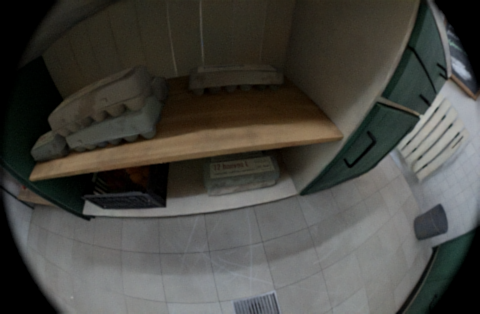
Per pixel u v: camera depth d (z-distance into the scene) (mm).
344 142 314
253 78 363
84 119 159
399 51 101
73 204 344
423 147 549
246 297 385
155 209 505
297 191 600
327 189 736
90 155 215
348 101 273
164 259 454
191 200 553
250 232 580
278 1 299
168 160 242
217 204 553
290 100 391
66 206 309
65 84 249
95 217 484
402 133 371
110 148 234
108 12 160
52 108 226
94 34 193
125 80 151
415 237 429
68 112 124
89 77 311
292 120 324
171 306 312
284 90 435
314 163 461
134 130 217
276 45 460
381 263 401
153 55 381
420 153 585
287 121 319
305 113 352
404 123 283
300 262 487
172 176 616
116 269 350
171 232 541
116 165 214
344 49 227
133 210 482
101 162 208
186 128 282
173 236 531
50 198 215
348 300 313
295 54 431
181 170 642
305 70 406
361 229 564
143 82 190
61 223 352
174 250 490
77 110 134
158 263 435
